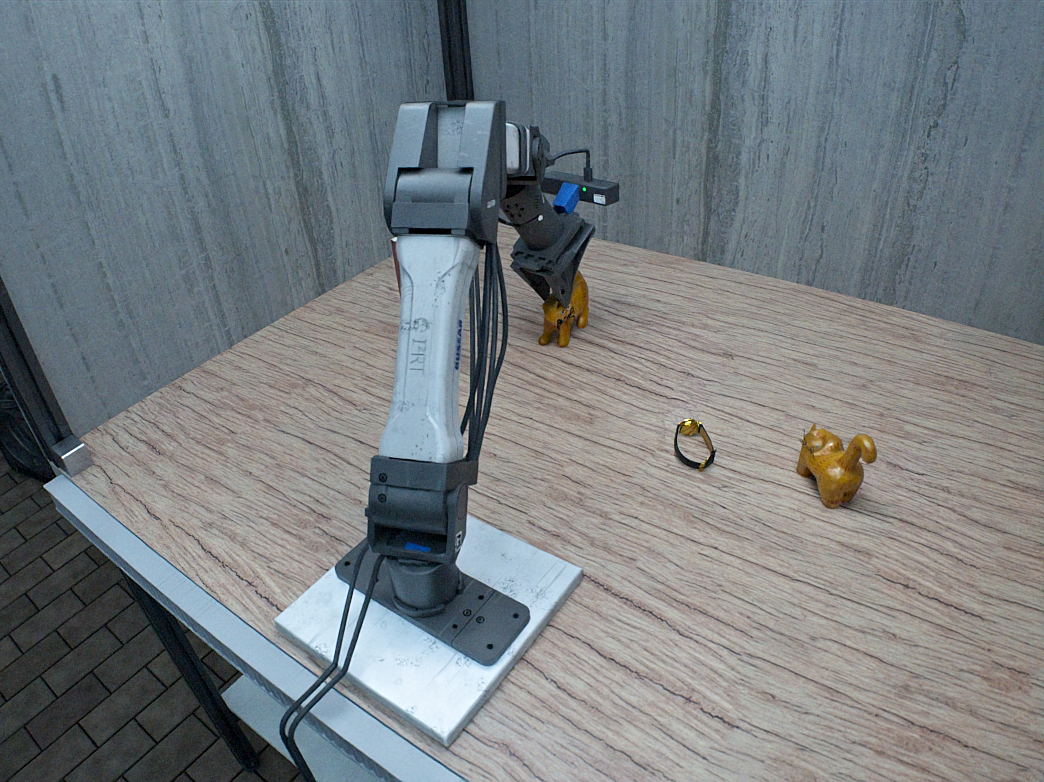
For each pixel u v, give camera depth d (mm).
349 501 825
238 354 1121
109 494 856
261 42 1014
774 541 732
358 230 1302
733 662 618
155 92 905
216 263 1073
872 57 950
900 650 609
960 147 940
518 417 939
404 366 614
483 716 592
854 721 558
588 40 1195
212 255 1062
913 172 998
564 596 682
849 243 1112
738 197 1186
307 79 1105
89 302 918
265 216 1123
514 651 627
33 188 810
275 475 871
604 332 1103
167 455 916
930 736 537
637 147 1249
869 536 726
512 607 655
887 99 968
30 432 2092
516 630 634
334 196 1230
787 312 1122
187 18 906
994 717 542
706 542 739
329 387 1025
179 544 780
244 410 991
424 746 572
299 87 1098
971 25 851
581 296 1080
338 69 1150
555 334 1107
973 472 790
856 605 656
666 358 1032
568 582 688
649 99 1188
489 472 853
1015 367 958
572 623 667
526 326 1133
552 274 956
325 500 829
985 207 959
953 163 957
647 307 1160
